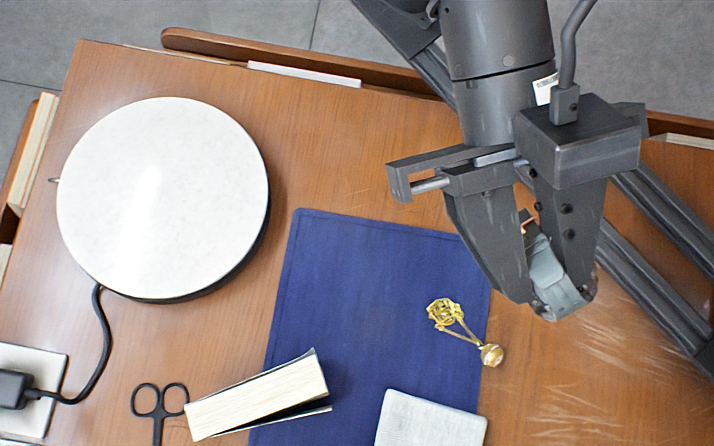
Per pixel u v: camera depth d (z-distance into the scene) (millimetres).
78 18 1838
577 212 411
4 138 1749
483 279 781
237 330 766
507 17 368
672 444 743
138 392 748
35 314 768
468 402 746
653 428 746
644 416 749
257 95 839
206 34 1066
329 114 834
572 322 774
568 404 751
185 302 773
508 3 367
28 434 727
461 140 828
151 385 746
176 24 1838
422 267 783
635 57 1833
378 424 739
